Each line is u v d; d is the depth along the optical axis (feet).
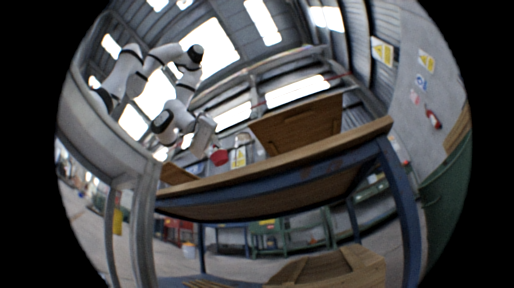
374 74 9.634
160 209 2.424
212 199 1.172
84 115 0.181
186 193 1.334
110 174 0.804
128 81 0.929
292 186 0.998
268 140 2.027
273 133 1.914
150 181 0.643
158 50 1.150
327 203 2.540
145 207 0.530
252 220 2.999
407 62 3.624
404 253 0.298
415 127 5.108
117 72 0.647
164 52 1.240
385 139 0.773
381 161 0.784
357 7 5.269
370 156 0.809
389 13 2.647
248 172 1.038
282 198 1.795
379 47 6.086
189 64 1.687
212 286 1.548
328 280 0.692
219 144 1.526
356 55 11.044
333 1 7.434
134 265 0.240
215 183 1.128
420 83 3.264
